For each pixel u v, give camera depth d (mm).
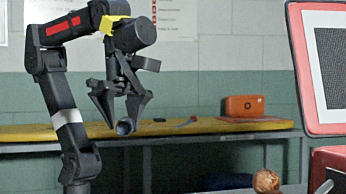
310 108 1017
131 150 3307
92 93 1095
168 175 3398
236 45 3488
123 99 3268
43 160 3138
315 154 982
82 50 3167
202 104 3439
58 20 1251
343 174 898
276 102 3613
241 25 3489
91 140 2794
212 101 3460
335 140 3788
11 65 3042
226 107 3318
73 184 1263
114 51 1129
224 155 3515
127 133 1119
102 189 3265
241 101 3311
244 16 3491
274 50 3580
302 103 1014
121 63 1104
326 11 1077
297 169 3705
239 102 3308
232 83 3498
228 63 3478
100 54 3203
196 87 3418
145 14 3275
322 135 1012
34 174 3127
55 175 3168
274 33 3572
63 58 1339
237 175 3360
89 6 1184
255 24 3521
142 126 2953
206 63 3428
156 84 3330
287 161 3673
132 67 1117
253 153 3584
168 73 3350
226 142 3514
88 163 1239
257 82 3557
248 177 3311
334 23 1076
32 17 3058
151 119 3265
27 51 1307
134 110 1152
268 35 3561
